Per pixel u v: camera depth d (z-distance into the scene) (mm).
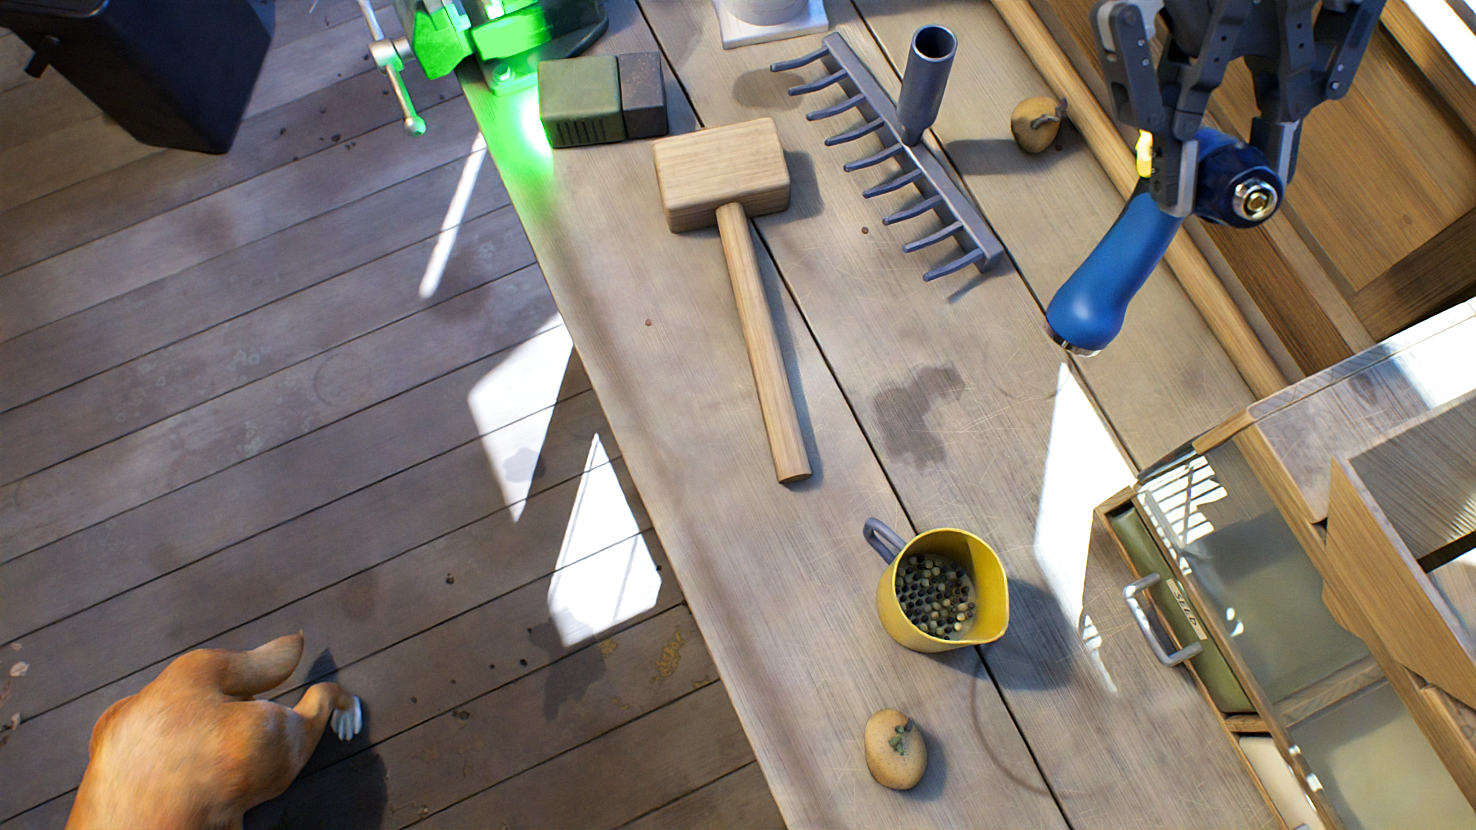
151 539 1688
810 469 808
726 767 1557
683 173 852
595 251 897
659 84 893
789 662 781
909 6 975
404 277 1836
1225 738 756
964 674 775
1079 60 952
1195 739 756
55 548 1687
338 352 1791
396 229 1868
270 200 1893
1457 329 569
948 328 867
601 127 901
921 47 788
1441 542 561
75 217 1890
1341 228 851
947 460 830
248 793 1239
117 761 1135
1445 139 721
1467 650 471
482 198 1885
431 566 1666
